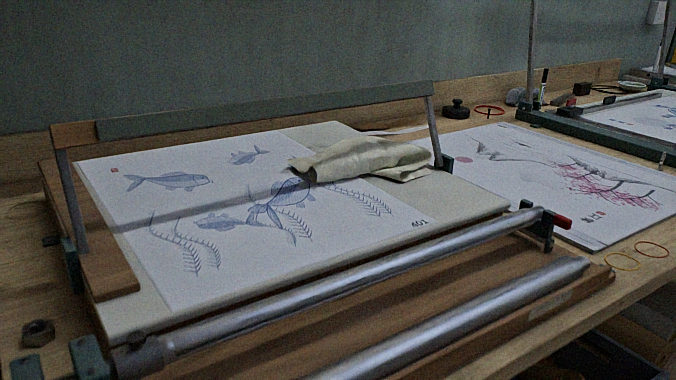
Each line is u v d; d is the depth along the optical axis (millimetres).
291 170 918
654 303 1787
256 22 1162
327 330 604
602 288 735
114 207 759
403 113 1496
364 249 680
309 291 567
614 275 741
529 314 631
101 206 761
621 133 1354
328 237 703
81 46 981
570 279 685
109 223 715
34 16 922
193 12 1075
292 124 1290
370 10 1326
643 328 1518
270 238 694
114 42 1011
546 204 965
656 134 1363
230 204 783
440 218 770
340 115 1366
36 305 649
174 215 743
